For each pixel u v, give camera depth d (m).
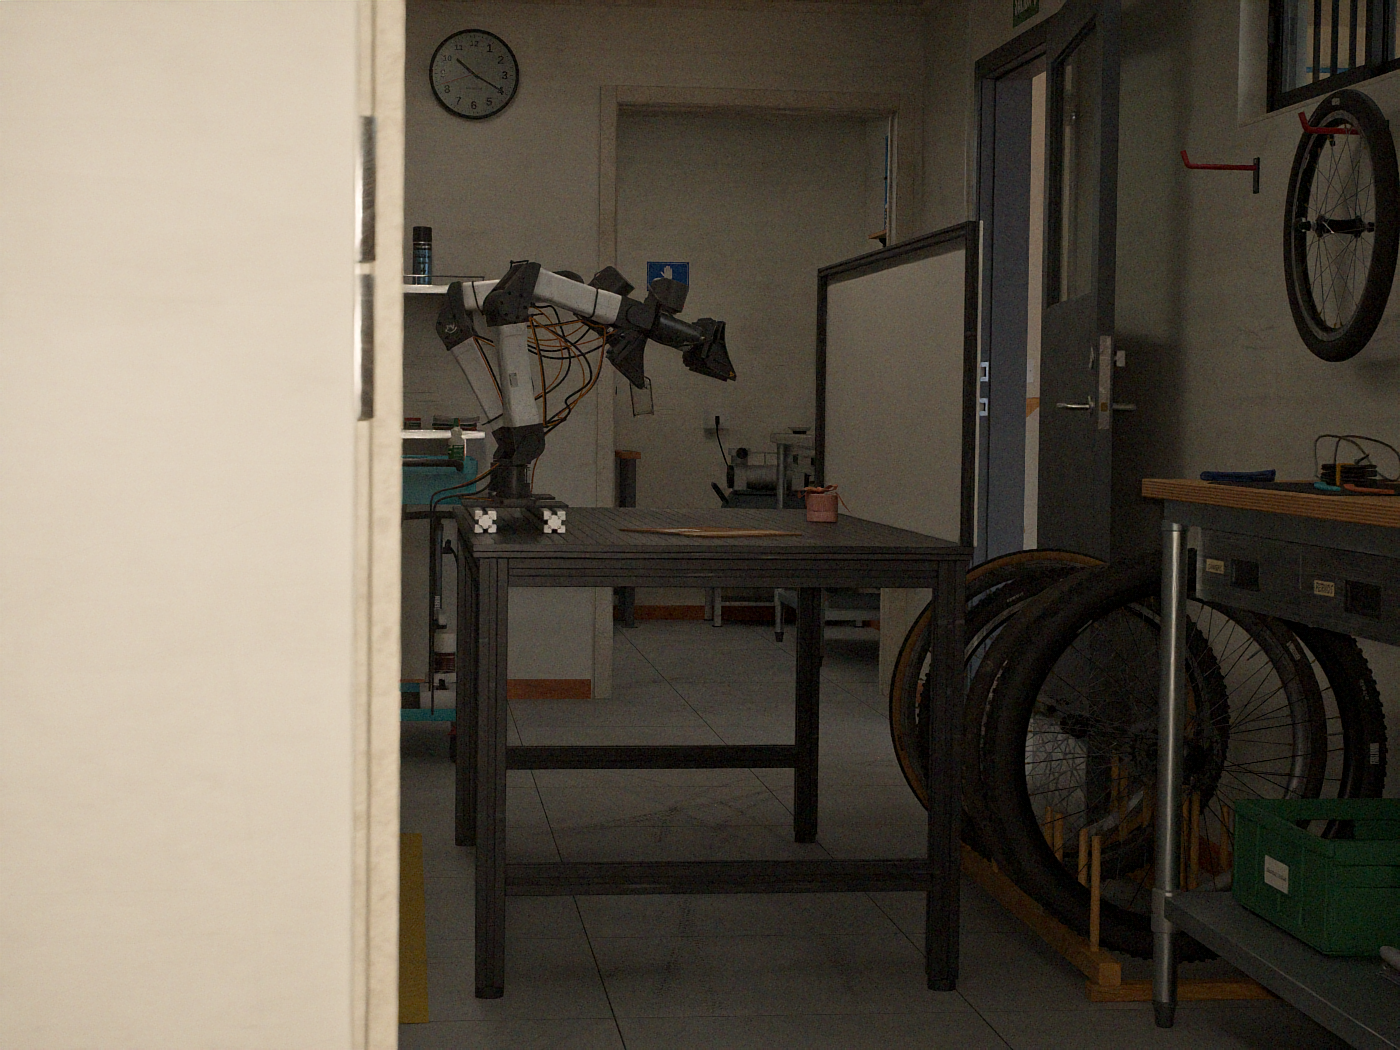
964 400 4.187
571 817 5.984
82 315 0.700
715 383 11.569
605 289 4.991
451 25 8.255
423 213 8.275
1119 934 4.281
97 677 0.706
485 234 8.303
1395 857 3.544
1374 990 3.353
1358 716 4.328
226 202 0.709
